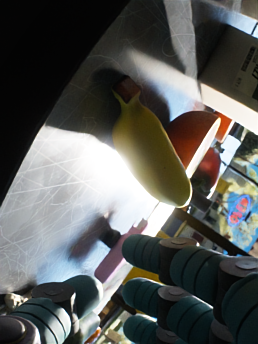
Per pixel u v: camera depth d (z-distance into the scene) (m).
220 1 0.167
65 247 0.184
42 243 0.147
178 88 0.202
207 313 0.117
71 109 0.102
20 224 0.115
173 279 0.130
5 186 0.093
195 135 0.192
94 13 0.091
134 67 0.125
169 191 0.150
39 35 0.099
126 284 0.172
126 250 0.164
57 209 0.141
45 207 0.128
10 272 0.129
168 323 0.132
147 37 0.117
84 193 0.161
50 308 0.121
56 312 0.122
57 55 0.093
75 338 0.285
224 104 0.258
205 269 0.111
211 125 0.192
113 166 0.178
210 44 0.209
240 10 0.232
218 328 0.101
